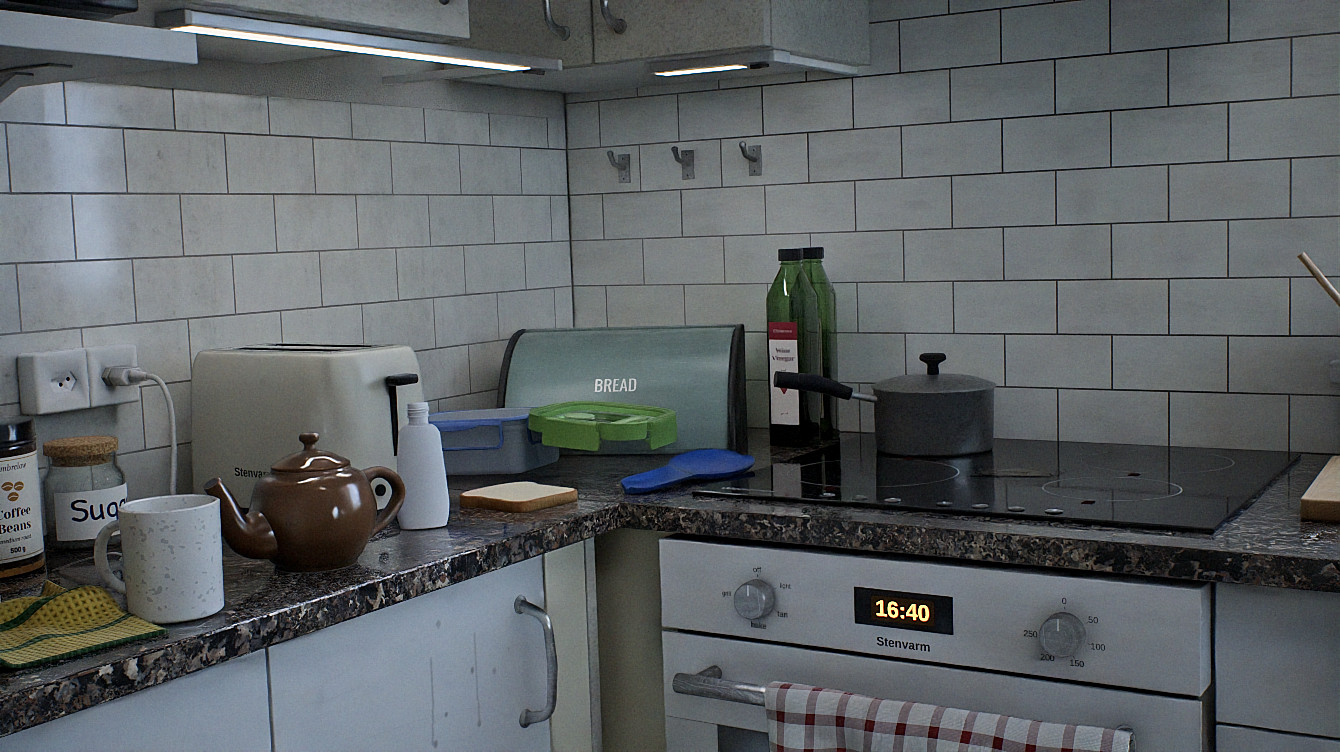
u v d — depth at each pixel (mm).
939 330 2138
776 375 1954
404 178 2114
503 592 1594
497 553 1520
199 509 1230
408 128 2119
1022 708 1480
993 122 2066
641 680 1773
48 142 1625
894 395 1939
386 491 1638
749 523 1626
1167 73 1937
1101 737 1379
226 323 1843
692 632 1711
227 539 1373
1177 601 1389
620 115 2388
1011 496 1635
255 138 1877
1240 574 1358
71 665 1117
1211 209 1925
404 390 1664
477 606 1557
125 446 1720
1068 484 1697
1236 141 1900
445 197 2191
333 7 1540
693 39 1933
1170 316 1966
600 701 1758
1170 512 1518
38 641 1172
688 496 1738
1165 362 1975
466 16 1722
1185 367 1962
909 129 2132
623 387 2082
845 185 2193
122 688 1131
